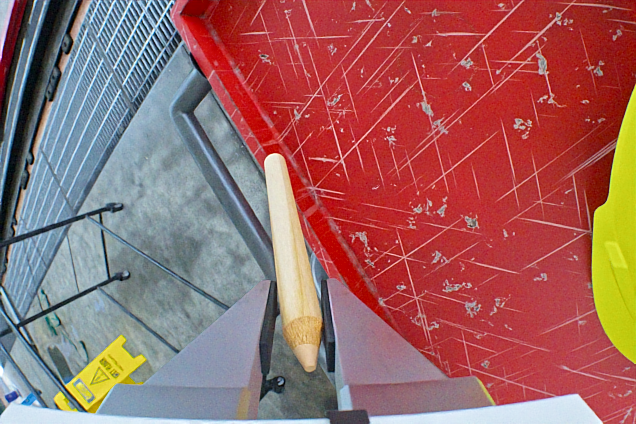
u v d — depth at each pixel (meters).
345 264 0.300
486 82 0.216
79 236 2.382
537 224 0.224
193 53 0.300
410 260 0.281
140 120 1.606
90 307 2.694
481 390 0.060
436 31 0.222
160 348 2.213
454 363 0.287
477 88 0.220
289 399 1.646
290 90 0.293
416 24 0.227
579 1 0.175
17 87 2.245
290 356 1.541
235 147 1.341
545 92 0.200
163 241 1.800
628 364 0.212
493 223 0.239
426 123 0.243
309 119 0.291
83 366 3.398
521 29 0.196
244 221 0.341
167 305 1.982
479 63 0.214
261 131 0.302
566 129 0.199
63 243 2.604
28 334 4.481
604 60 0.178
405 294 0.293
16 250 3.527
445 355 0.290
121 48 1.537
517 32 0.198
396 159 0.263
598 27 0.174
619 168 0.162
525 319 0.245
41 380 5.275
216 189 0.344
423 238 0.270
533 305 0.240
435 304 0.281
